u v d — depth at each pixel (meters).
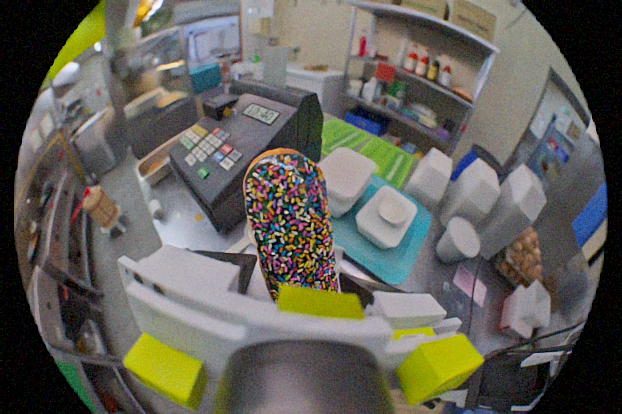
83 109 1.980
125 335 0.718
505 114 0.898
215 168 0.404
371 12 0.983
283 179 0.110
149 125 0.985
